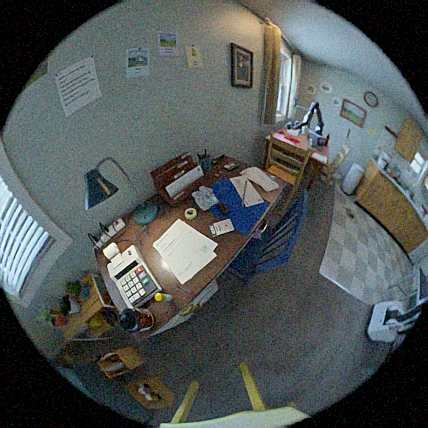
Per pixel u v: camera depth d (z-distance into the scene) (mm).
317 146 1189
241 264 740
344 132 1373
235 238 539
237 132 1055
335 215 1448
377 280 652
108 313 553
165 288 406
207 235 553
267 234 862
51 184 230
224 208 618
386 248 868
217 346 671
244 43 428
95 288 461
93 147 345
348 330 448
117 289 378
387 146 711
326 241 1216
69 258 387
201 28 224
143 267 425
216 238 542
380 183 939
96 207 478
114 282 396
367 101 595
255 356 574
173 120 581
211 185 754
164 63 321
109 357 300
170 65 347
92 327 437
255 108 1037
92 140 325
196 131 740
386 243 921
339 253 1084
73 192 343
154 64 296
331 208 1536
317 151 1170
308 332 625
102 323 502
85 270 502
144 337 267
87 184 234
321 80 1021
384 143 746
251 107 985
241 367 469
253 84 805
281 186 742
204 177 741
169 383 343
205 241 532
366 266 857
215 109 734
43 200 207
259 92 926
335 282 880
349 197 1680
